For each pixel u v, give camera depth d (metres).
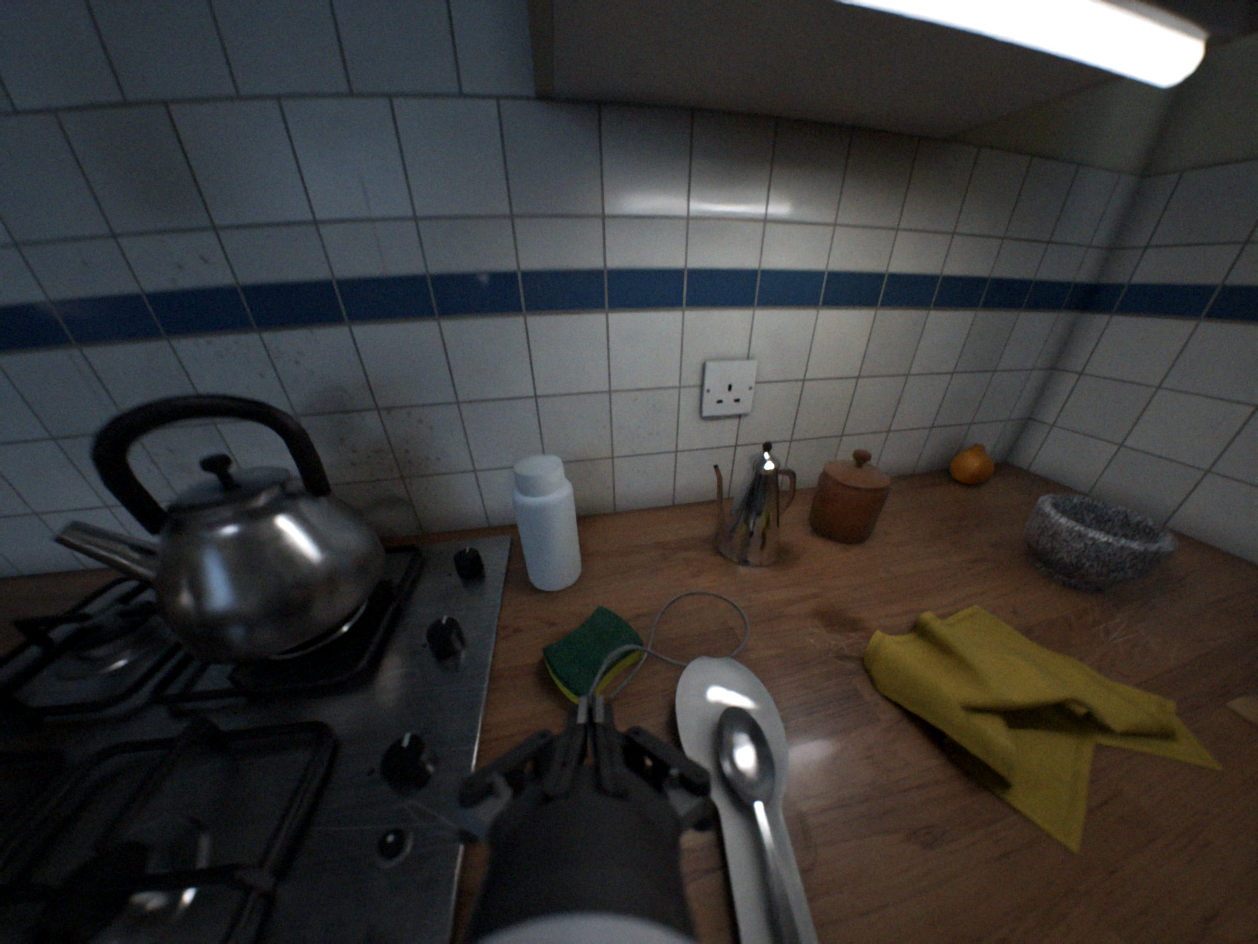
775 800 0.239
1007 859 0.207
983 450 0.631
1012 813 0.228
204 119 0.294
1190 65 0.198
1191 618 0.359
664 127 0.369
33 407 0.366
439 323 0.419
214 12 0.263
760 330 0.499
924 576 0.446
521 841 0.106
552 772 0.155
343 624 0.385
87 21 0.247
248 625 0.284
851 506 0.481
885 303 0.512
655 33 0.252
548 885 0.087
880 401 0.598
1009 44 0.246
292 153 0.320
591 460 0.547
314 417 0.440
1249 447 0.425
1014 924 0.180
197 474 0.442
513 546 0.524
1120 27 0.181
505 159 0.357
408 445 0.481
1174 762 0.242
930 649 0.339
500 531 0.559
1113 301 0.547
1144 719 0.259
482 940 0.080
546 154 0.362
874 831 0.227
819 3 0.221
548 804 0.118
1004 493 0.625
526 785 0.178
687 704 0.299
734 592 0.435
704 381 0.511
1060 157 0.462
